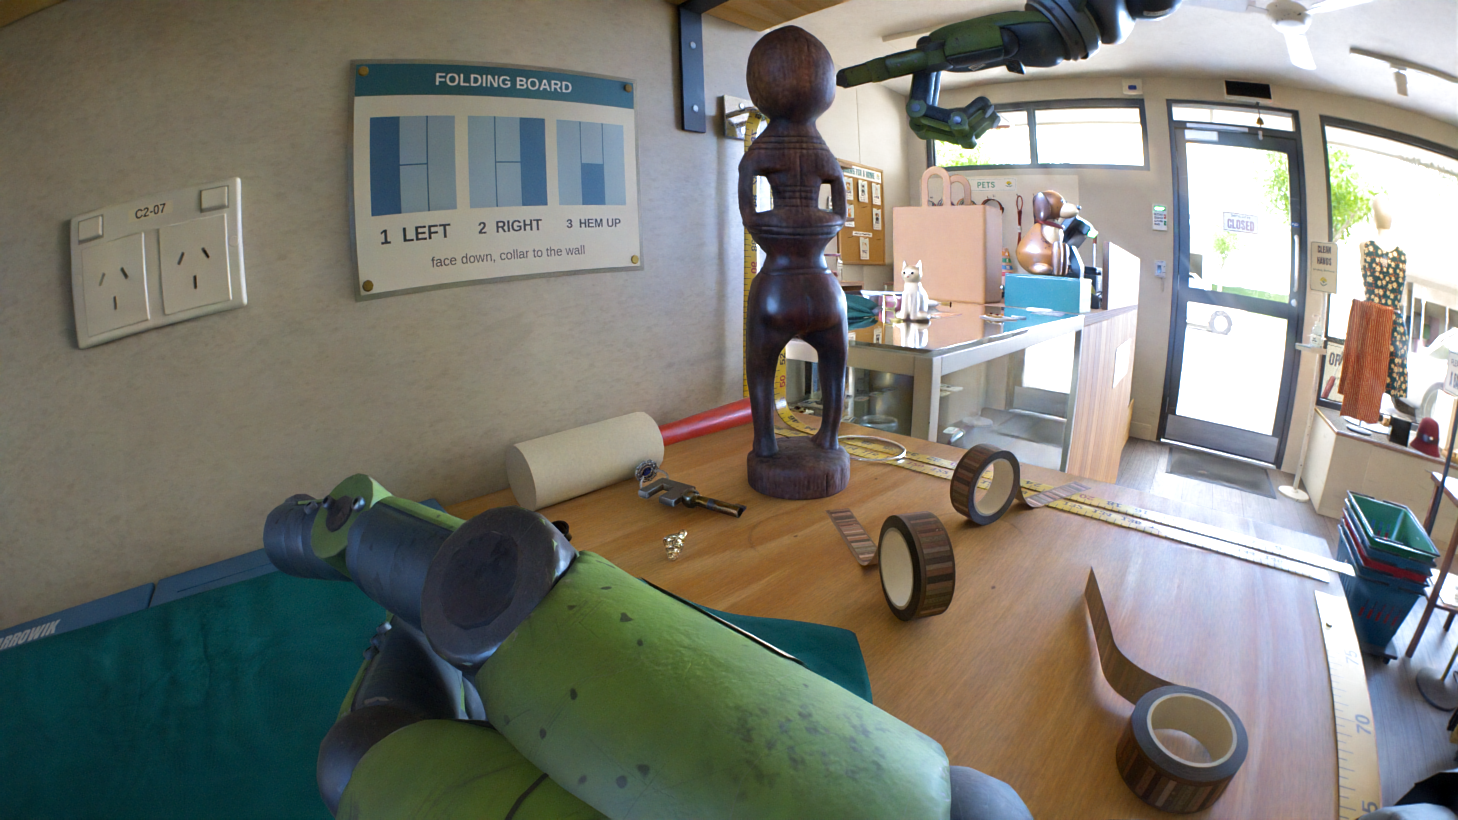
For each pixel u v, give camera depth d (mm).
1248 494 2061
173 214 187
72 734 81
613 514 333
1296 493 1928
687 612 54
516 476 340
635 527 315
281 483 271
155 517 212
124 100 144
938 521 208
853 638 204
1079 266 1662
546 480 327
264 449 260
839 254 3088
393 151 275
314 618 176
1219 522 258
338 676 151
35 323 136
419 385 324
